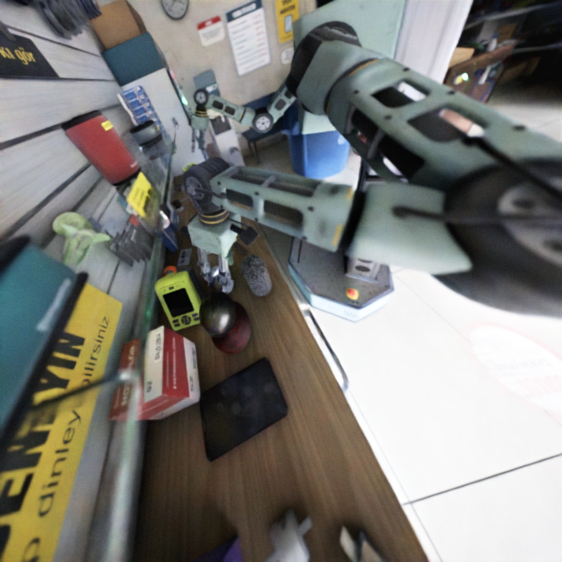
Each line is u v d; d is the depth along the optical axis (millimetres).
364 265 807
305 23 340
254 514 225
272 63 2278
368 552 177
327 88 251
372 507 205
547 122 1477
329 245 173
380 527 196
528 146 122
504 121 135
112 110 672
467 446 603
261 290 390
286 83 335
